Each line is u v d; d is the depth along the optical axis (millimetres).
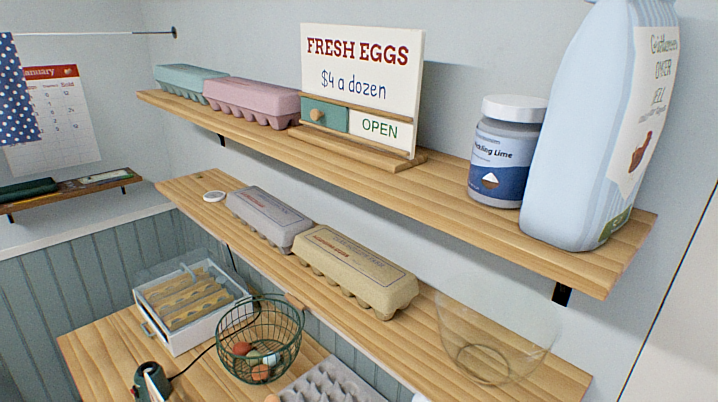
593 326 629
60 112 1451
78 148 1527
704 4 437
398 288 729
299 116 857
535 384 634
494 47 613
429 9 672
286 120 835
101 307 1789
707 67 450
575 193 403
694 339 538
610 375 633
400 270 779
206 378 1149
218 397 1094
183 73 1047
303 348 1260
